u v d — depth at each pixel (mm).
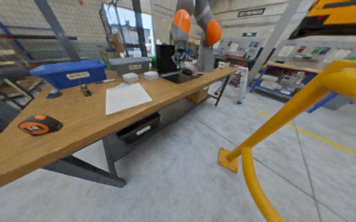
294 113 400
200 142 1115
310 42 1693
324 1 1881
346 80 237
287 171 838
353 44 1365
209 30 705
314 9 2045
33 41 2756
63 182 701
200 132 1248
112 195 664
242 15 6217
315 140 1164
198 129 1292
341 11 1781
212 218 587
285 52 2016
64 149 223
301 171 835
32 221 517
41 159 196
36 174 726
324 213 590
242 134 1234
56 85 468
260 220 575
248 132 1266
